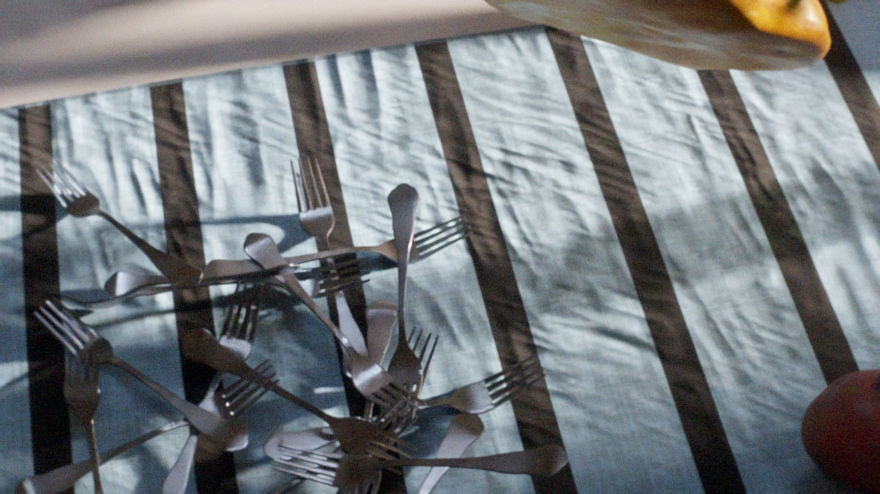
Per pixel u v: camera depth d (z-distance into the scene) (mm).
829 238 1002
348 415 922
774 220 1012
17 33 1128
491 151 1050
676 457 902
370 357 940
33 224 1013
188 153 1051
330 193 1028
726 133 1059
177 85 1091
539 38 1117
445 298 974
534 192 1027
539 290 978
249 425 917
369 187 1031
